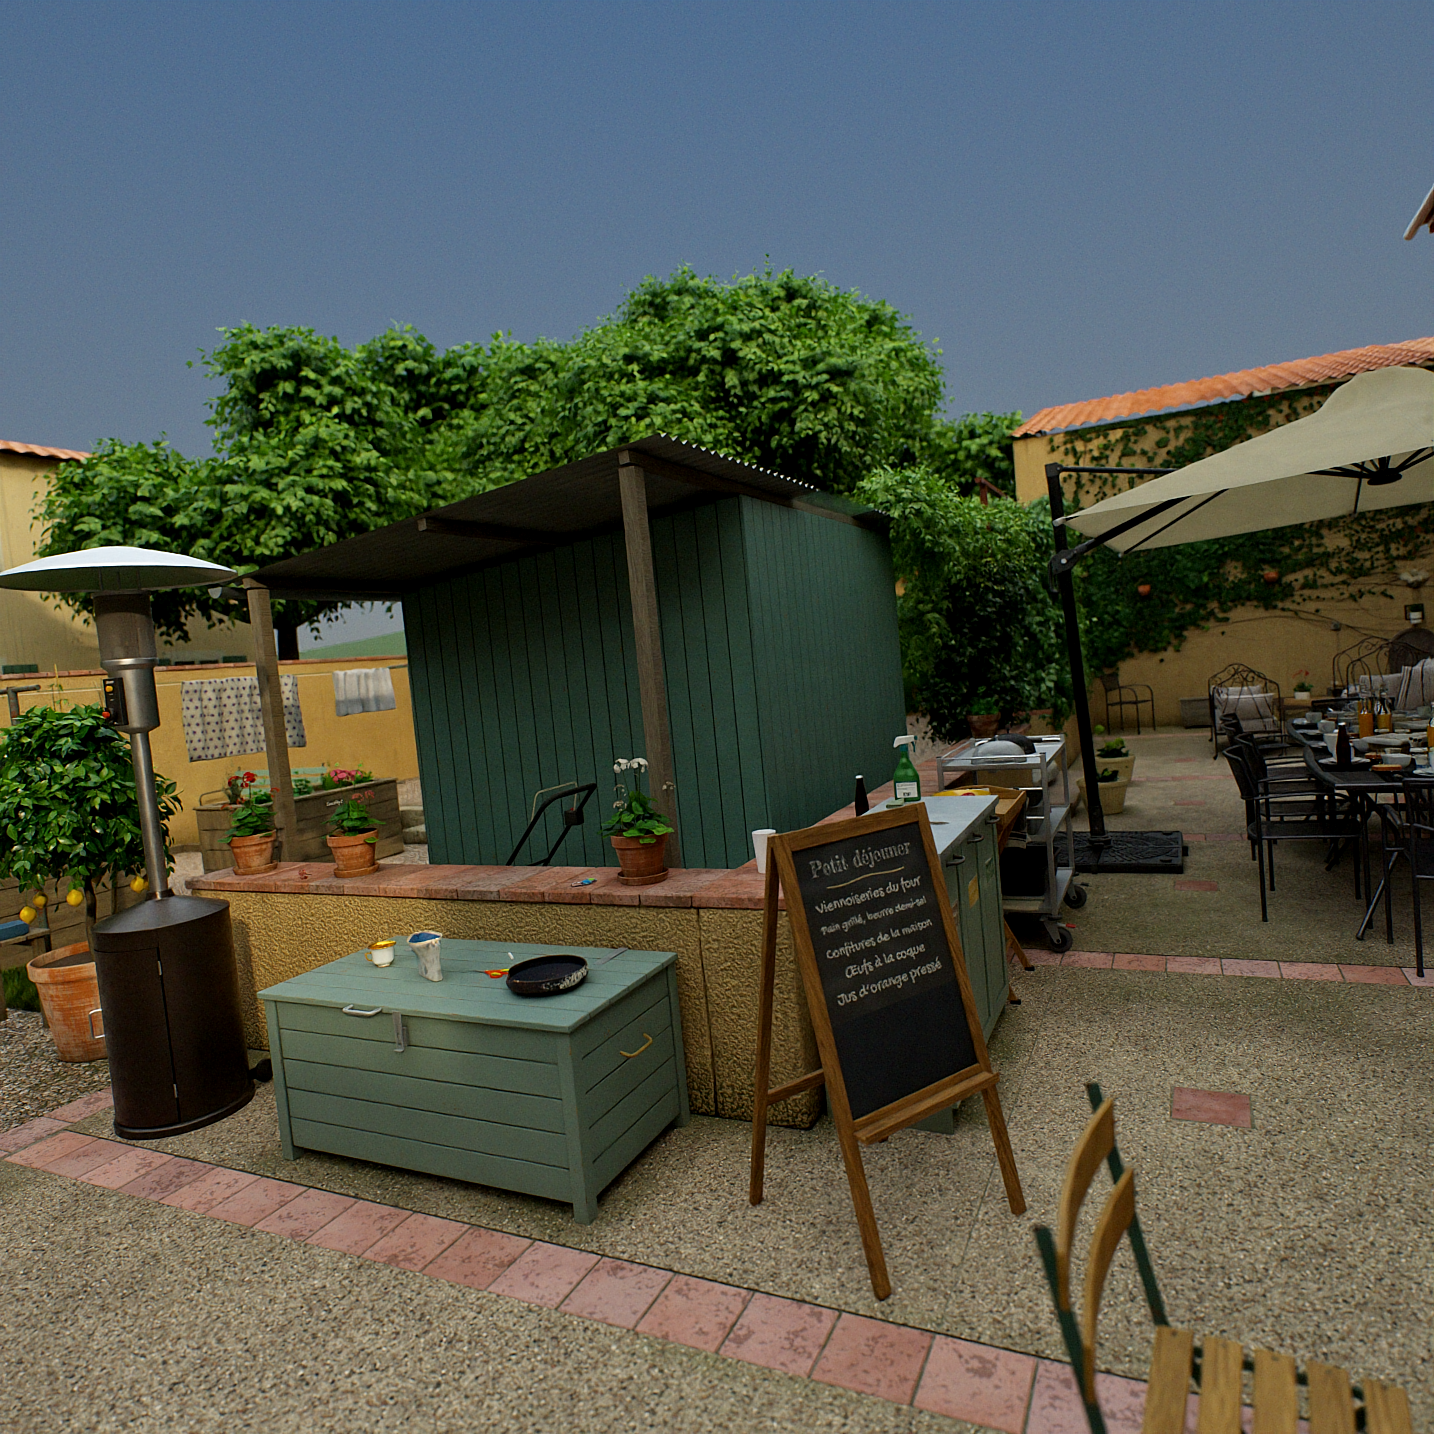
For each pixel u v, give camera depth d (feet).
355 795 13.011
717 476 14.218
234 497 38.752
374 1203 9.437
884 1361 6.727
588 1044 8.912
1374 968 13.031
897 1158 9.359
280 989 10.426
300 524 39.704
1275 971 13.262
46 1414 6.976
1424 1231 7.561
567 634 16.272
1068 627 20.669
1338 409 17.149
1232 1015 11.942
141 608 11.647
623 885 11.156
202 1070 11.552
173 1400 6.997
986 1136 9.613
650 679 11.958
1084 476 44.906
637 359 36.535
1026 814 14.686
